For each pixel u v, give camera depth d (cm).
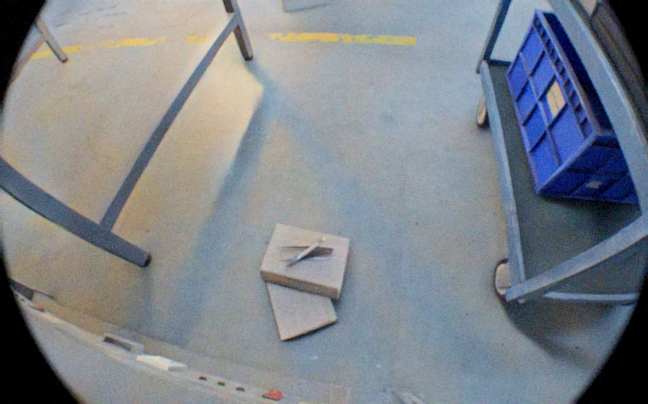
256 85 113.2
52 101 125.1
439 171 85.8
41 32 123.4
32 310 36.5
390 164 88.6
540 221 57.7
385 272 72.0
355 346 63.8
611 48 34.7
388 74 110.0
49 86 133.1
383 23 128.8
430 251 73.7
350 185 85.9
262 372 55.3
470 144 90.0
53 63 146.1
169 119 79.2
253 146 97.0
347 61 116.1
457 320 64.6
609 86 31.0
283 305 66.3
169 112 78.7
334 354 63.3
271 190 87.3
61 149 106.1
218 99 110.9
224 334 67.2
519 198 60.9
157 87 119.2
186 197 88.6
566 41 65.5
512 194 59.2
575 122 49.1
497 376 57.4
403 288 69.6
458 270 70.5
